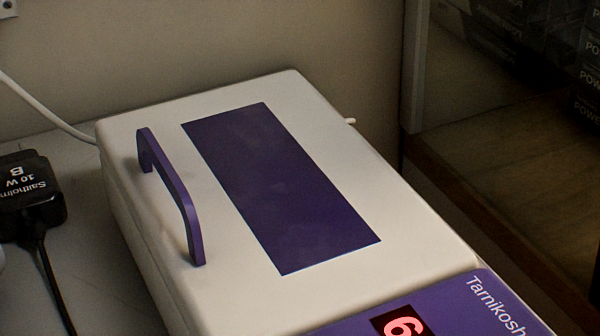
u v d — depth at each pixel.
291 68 0.691
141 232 0.448
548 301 0.637
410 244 0.413
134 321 0.470
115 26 0.613
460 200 0.712
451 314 0.376
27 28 0.586
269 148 0.480
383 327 0.370
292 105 0.517
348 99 0.741
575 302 0.608
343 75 0.725
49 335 0.464
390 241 0.415
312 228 0.424
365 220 0.428
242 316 0.378
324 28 0.693
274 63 0.688
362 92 0.744
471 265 0.405
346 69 0.724
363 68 0.731
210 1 0.636
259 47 0.675
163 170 0.418
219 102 0.522
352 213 0.432
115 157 0.480
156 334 0.462
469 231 0.712
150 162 0.461
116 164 0.476
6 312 0.479
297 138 0.488
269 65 0.687
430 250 0.409
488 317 0.374
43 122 0.625
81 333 0.465
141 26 0.622
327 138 0.488
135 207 0.448
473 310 0.378
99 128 0.504
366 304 0.386
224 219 0.432
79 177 0.578
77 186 0.570
